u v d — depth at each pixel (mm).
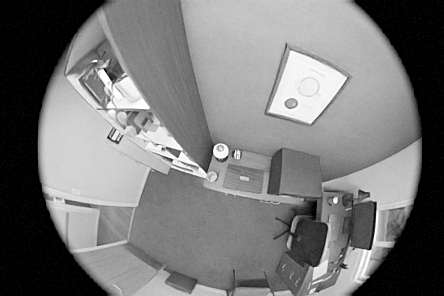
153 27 129
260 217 1377
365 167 672
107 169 821
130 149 852
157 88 261
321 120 473
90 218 781
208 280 832
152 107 268
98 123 634
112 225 1045
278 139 762
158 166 1380
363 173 701
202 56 347
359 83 199
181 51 284
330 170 997
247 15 176
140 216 1275
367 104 238
